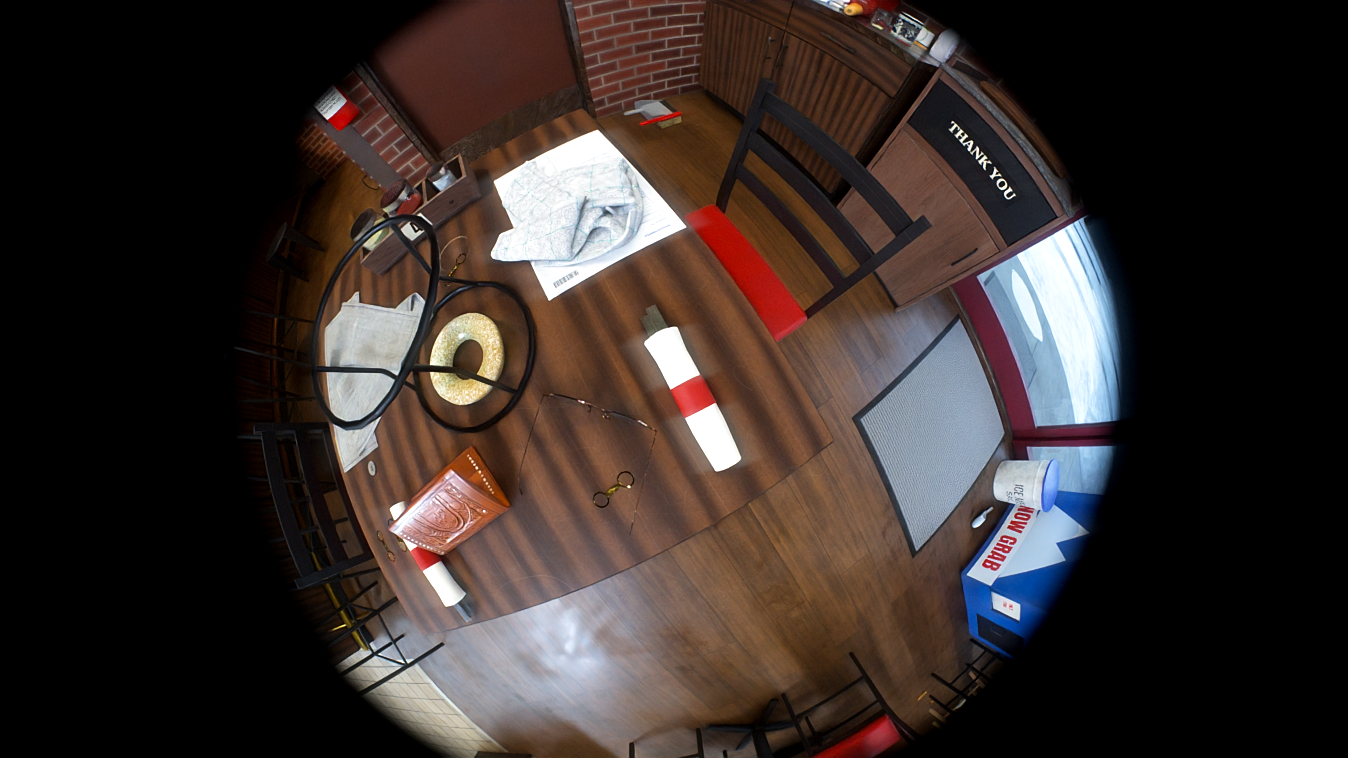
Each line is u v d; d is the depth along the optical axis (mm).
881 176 810
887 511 1013
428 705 705
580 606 938
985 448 1047
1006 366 1010
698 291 351
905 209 808
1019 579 546
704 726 806
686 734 792
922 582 942
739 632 926
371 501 295
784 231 1206
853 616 927
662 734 791
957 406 1083
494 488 306
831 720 781
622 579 965
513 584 289
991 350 1086
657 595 956
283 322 1092
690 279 354
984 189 469
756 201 1231
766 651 905
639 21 778
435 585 253
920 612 908
